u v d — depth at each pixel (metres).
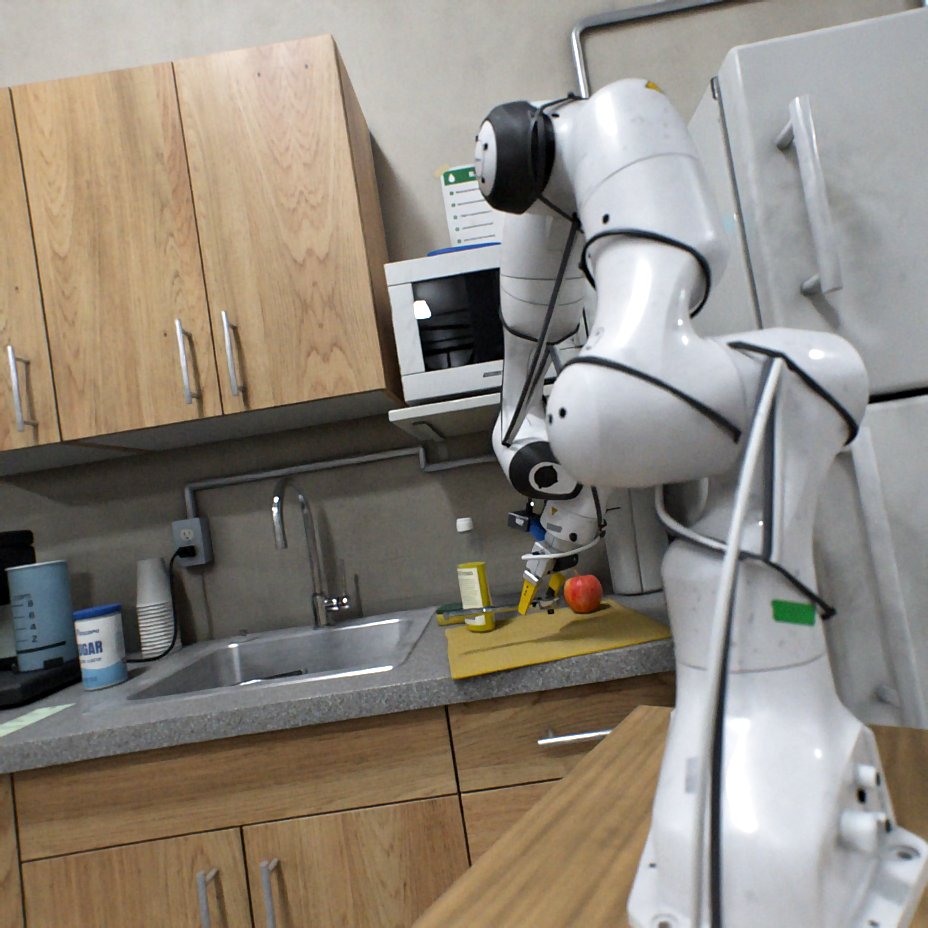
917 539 0.740
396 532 1.515
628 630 0.957
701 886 0.327
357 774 0.910
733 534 0.339
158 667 1.273
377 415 1.529
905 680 0.677
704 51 1.537
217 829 0.919
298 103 1.234
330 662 1.372
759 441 0.369
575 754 0.900
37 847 0.922
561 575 0.985
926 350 0.748
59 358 1.230
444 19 1.563
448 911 0.436
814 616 0.432
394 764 0.908
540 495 0.841
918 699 0.674
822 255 0.701
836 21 1.528
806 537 0.436
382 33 1.567
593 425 0.420
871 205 0.758
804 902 0.345
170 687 1.174
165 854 0.915
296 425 1.476
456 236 1.539
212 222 1.230
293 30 1.576
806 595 0.430
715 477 0.499
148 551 1.535
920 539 0.739
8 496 1.553
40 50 1.596
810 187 0.704
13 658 1.292
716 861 0.322
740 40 1.535
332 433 1.531
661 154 0.478
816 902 0.344
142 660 1.361
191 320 1.224
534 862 0.476
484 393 1.134
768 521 0.412
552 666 0.867
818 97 0.765
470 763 0.905
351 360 1.209
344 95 1.259
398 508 1.518
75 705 1.058
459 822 0.902
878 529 0.683
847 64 0.766
